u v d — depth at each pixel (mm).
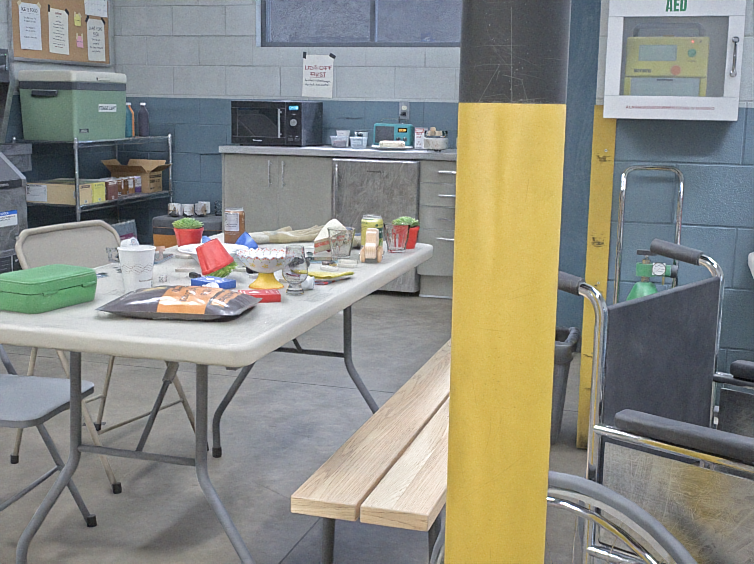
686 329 1849
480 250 1301
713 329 1941
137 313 2103
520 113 1258
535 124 1264
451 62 6543
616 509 1579
